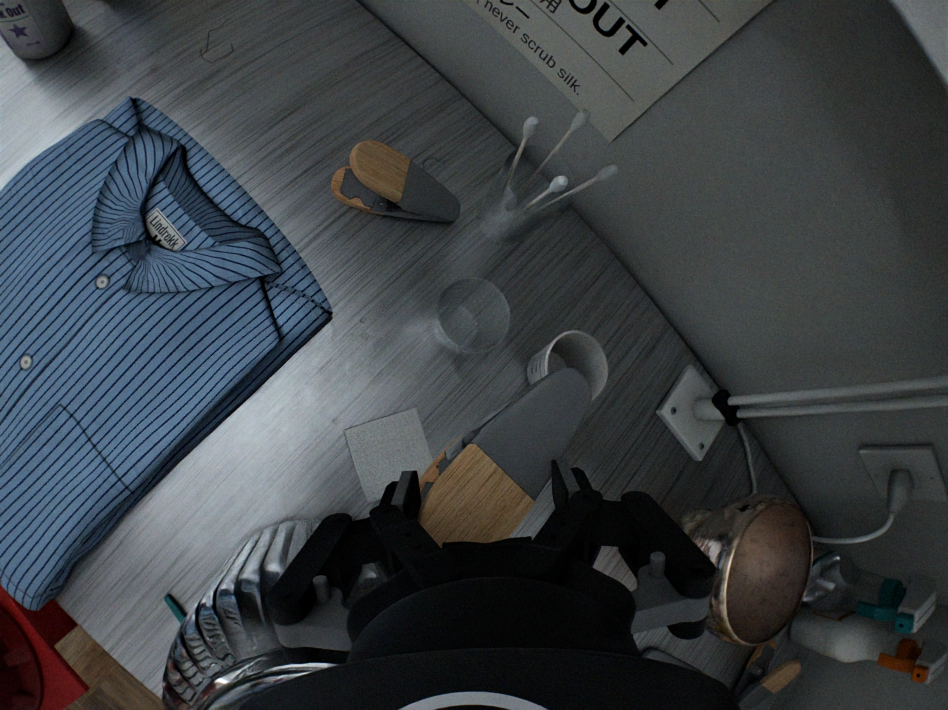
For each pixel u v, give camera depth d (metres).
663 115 0.319
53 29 0.294
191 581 0.318
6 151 0.299
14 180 0.280
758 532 0.434
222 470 0.338
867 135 0.213
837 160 0.241
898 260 0.248
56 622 0.513
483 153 0.439
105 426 0.296
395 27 0.435
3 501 0.252
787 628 0.496
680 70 0.278
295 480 0.354
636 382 0.458
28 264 0.283
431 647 0.077
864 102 0.201
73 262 0.296
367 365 0.382
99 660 0.909
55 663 0.403
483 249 0.425
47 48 0.305
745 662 0.468
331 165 0.393
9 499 0.254
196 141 0.354
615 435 0.443
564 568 0.134
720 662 0.456
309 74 0.396
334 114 0.399
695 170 0.336
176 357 0.321
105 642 0.286
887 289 0.269
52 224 0.294
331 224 0.387
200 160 0.354
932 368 0.272
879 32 0.165
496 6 0.337
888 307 0.277
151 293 0.314
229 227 0.353
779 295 0.357
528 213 0.445
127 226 0.317
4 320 0.272
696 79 0.277
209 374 0.323
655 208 0.397
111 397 0.301
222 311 0.338
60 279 0.292
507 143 0.449
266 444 0.351
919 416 0.307
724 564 0.344
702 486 0.470
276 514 0.346
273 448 0.352
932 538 0.367
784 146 0.264
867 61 0.182
